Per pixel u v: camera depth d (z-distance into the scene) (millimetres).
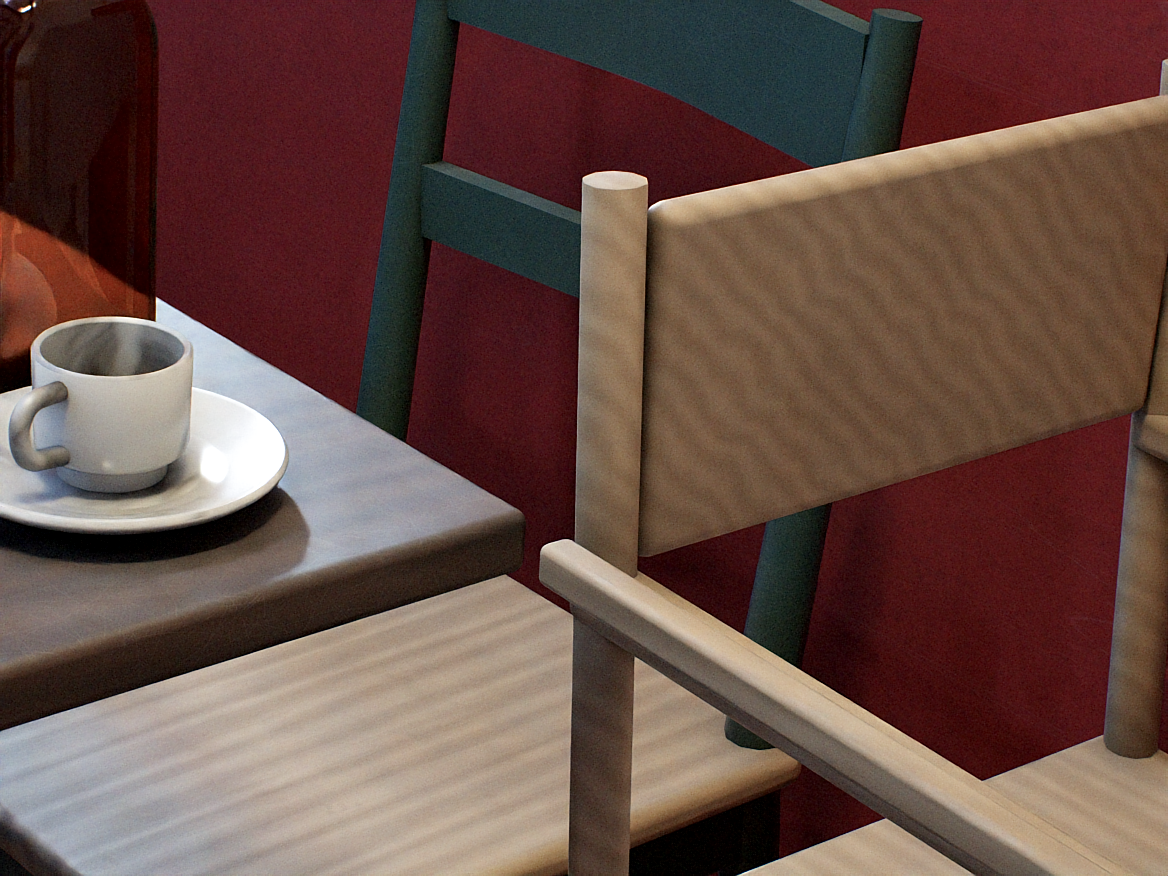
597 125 1881
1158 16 1513
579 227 1768
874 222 1253
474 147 1987
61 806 1576
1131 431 1426
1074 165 1319
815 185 1227
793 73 1613
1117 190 1343
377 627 1776
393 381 1888
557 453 1984
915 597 1740
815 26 1590
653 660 1196
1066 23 1561
